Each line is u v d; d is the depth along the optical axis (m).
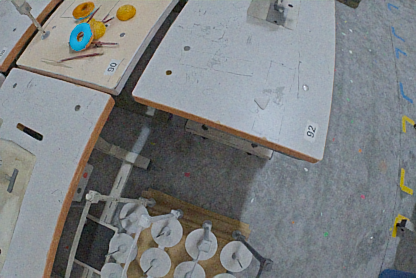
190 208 1.162
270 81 0.620
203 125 1.219
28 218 0.510
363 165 1.335
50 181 0.540
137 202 0.917
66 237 1.203
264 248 1.208
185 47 0.649
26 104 0.605
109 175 1.311
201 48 0.649
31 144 0.568
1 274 0.460
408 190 1.282
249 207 1.270
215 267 1.164
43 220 0.511
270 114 0.593
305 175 1.318
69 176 0.545
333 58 0.652
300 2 0.729
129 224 0.949
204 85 0.614
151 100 0.602
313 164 1.336
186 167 1.328
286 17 0.697
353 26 1.693
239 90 0.611
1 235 0.491
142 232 1.211
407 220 1.107
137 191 1.288
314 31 0.683
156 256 0.917
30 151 0.562
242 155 1.348
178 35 0.663
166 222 0.952
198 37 0.661
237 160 1.340
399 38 1.704
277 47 0.655
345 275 1.146
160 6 0.704
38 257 0.482
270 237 1.224
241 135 0.604
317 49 0.659
